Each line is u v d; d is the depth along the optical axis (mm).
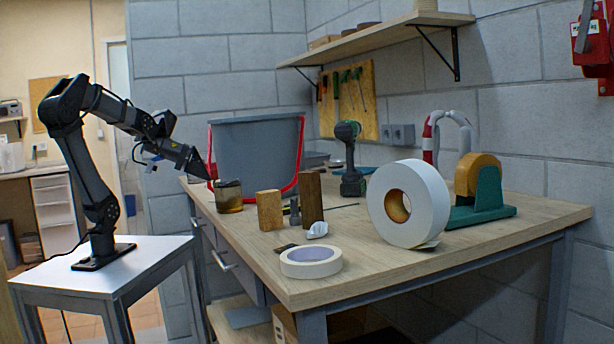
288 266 674
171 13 2014
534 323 1105
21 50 3477
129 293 802
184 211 2149
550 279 966
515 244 793
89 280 808
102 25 3771
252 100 2232
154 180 2073
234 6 2136
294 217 986
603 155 865
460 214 877
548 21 947
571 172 956
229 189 1152
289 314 1364
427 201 707
